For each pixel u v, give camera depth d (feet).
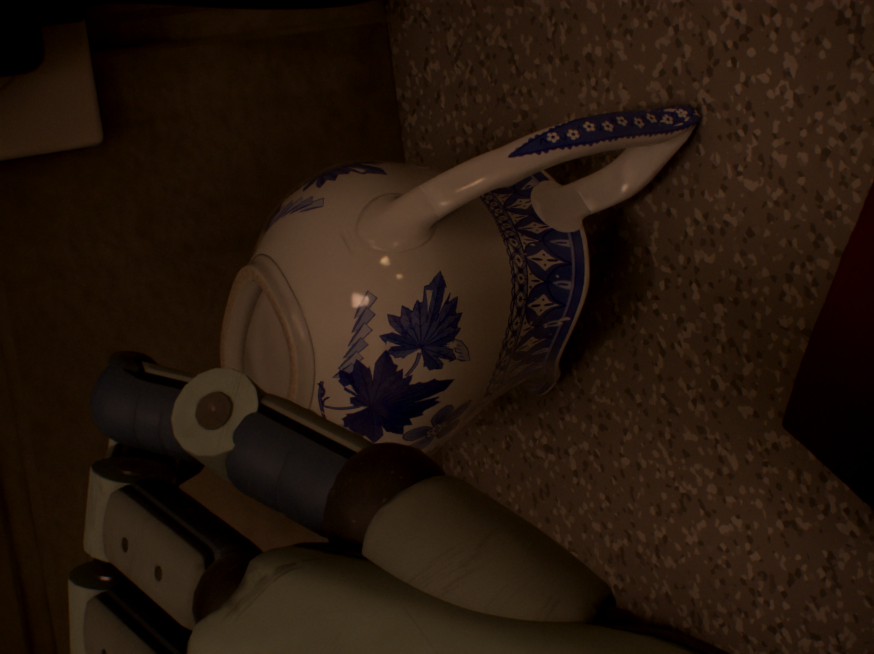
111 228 1.625
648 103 1.448
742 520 1.461
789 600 1.431
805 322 1.344
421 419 1.370
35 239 1.583
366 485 0.729
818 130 1.288
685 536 1.533
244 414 0.770
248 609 0.694
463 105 1.687
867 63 1.232
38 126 1.541
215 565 0.723
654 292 1.496
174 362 1.678
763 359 1.395
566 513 1.687
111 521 0.794
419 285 1.294
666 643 0.646
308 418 0.763
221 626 0.696
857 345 1.075
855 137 1.257
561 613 0.665
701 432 1.482
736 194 1.380
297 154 1.735
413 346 1.305
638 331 1.527
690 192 1.427
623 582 1.630
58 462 1.618
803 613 1.420
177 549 0.741
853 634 1.374
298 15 1.734
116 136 1.619
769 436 1.409
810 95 1.287
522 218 1.404
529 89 1.588
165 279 1.664
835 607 1.385
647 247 1.491
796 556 1.412
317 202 1.327
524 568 0.677
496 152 1.304
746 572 1.471
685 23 1.387
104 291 1.628
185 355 1.685
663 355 1.504
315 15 1.745
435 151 1.748
